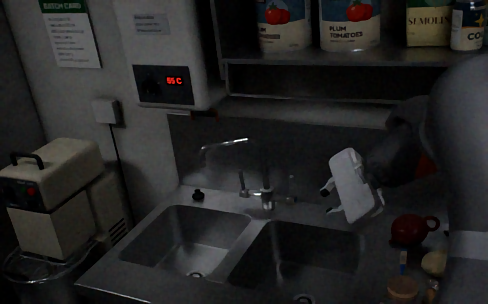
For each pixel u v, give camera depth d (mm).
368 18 1265
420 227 1474
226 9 1373
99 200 1917
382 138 1566
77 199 1843
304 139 1683
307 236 1695
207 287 1452
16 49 2080
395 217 1657
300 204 1786
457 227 660
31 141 2177
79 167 1837
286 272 1733
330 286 1649
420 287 1364
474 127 649
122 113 1993
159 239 1846
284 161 1755
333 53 1299
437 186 1560
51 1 1884
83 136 2141
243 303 1379
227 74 1370
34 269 1809
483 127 646
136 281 1512
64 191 1784
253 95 1352
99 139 2109
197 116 1828
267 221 1715
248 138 1662
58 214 1770
